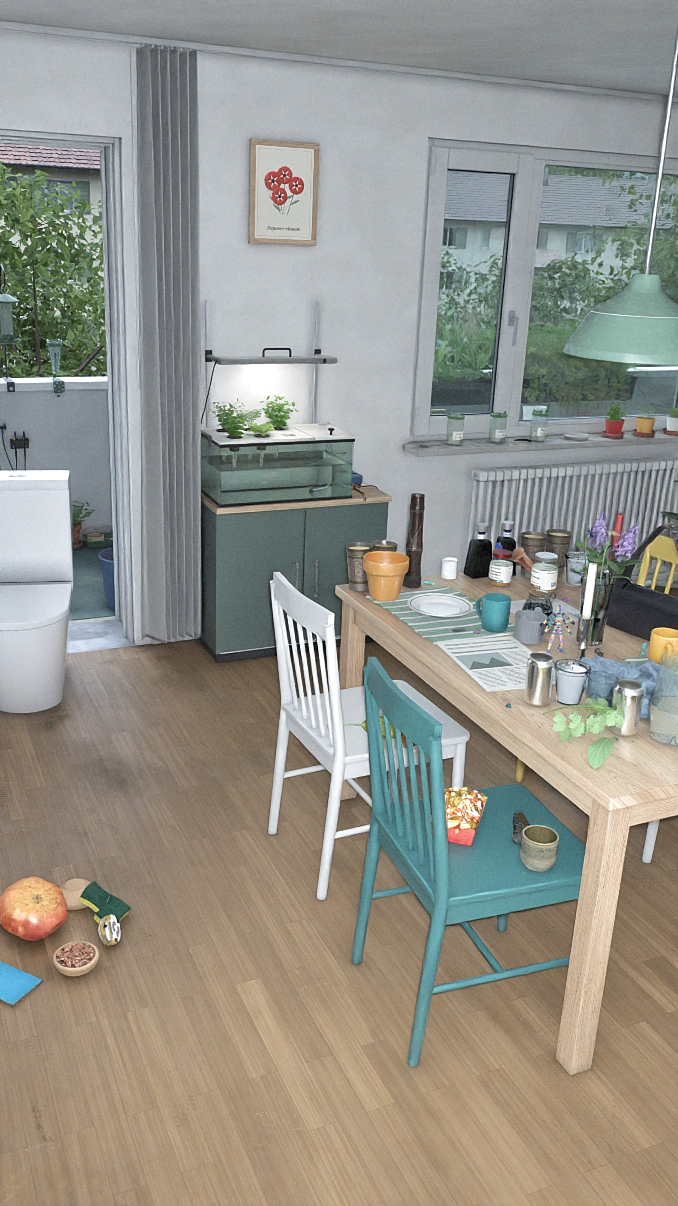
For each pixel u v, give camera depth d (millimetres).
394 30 3443
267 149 4206
